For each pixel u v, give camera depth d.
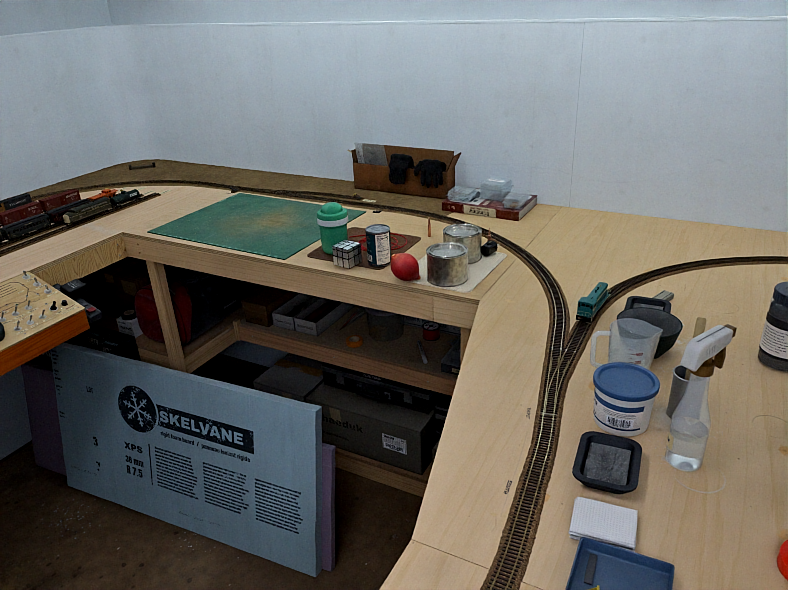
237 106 2.641
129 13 2.735
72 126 2.705
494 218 2.088
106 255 2.087
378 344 2.382
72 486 2.552
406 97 2.268
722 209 1.933
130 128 2.910
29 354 1.681
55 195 2.330
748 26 1.715
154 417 2.249
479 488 1.000
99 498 2.501
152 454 2.303
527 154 2.147
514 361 1.320
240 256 1.907
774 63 1.722
